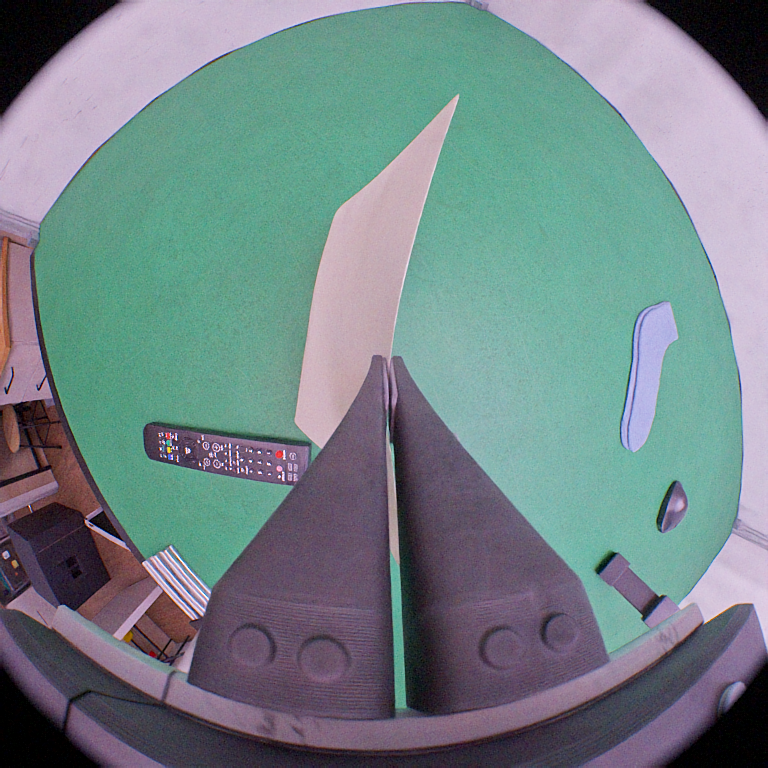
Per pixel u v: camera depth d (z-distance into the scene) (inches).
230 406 11.97
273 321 11.77
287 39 9.78
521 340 12.27
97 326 11.21
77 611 50.22
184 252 11.25
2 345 14.06
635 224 12.02
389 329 3.47
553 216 11.84
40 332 10.91
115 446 11.81
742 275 9.51
